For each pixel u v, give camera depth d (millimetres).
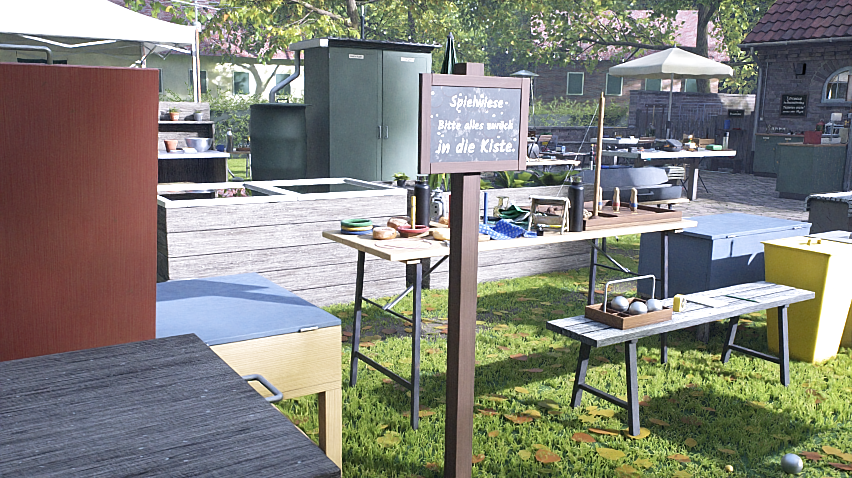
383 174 7626
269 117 6985
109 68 1725
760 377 3583
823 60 14679
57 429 1119
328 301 4770
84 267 1881
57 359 1424
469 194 2341
